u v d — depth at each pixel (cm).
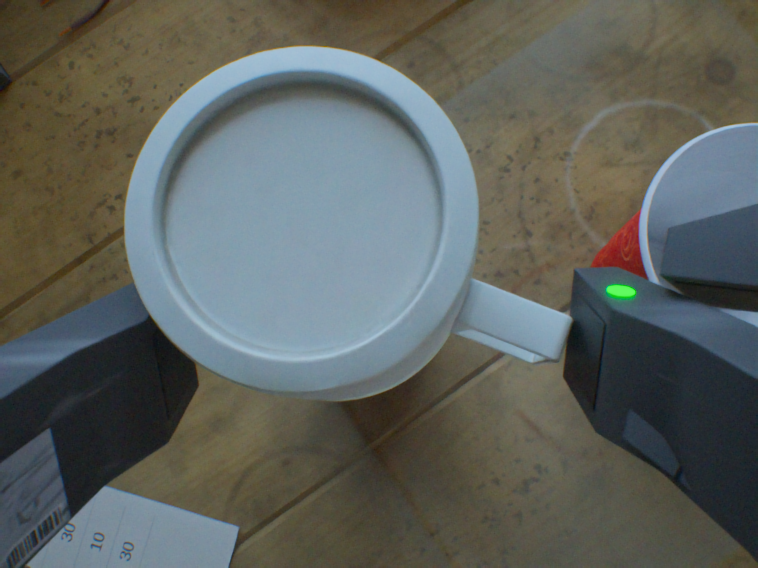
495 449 28.2
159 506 28.3
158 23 32.4
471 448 28.2
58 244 30.8
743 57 30.5
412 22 31.7
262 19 32.2
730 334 8.6
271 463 28.6
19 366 8.3
